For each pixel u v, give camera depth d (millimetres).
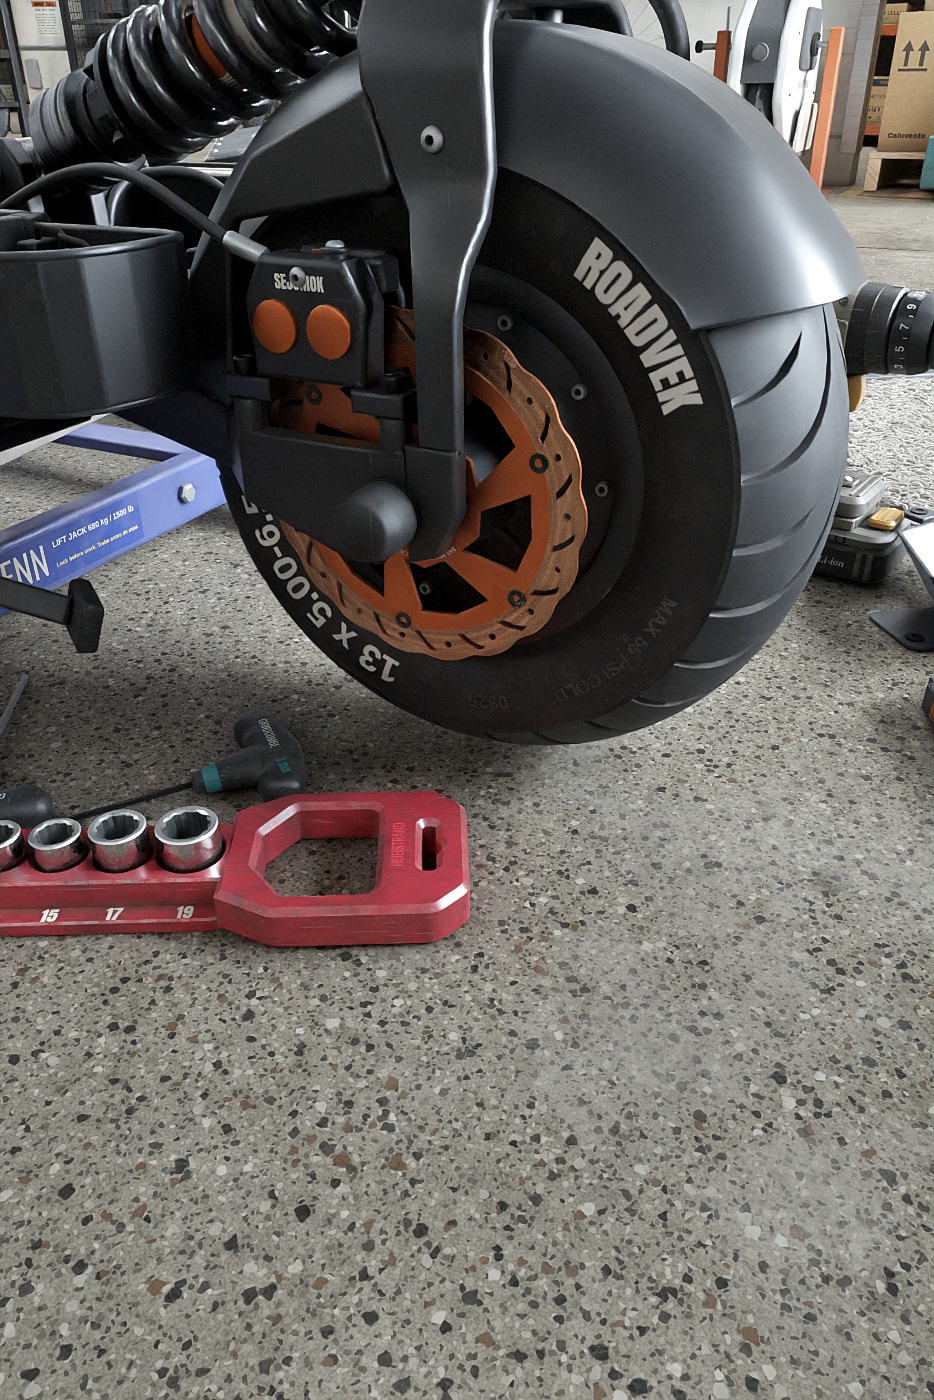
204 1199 364
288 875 511
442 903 459
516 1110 394
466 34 366
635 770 584
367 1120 390
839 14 3285
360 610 546
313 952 466
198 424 493
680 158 380
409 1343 322
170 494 793
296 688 666
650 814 550
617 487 453
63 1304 333
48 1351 321
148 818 551
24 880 474
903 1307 330
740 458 413
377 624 502
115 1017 434
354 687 667
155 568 831
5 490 992
